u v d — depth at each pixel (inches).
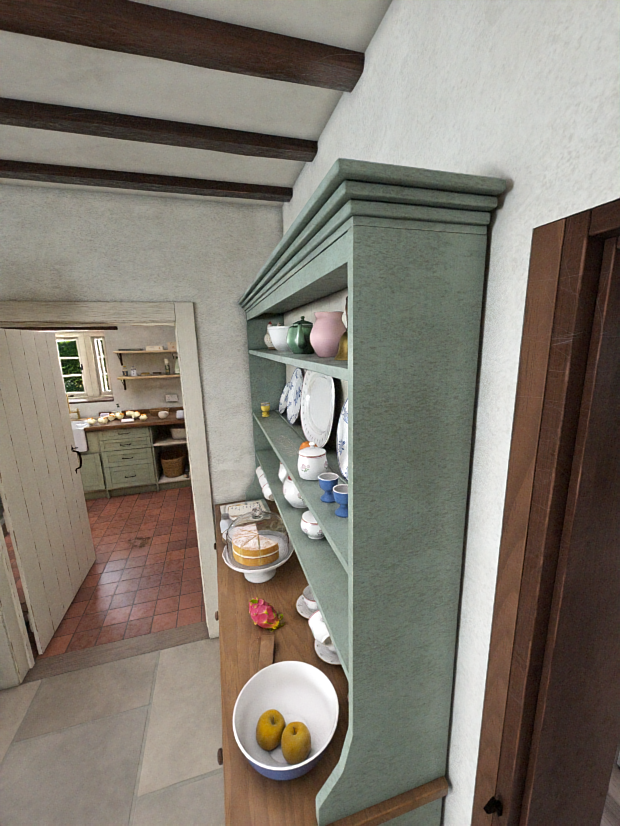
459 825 29.56
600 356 16.87
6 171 52.66
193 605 99.91
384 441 21.75
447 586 25.80
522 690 21.72
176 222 68.28
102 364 188.58
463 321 21.59
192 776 60.53
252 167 56.01
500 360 21.20
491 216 20.94
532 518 19.95
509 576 22.01
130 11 28.54
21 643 79.18
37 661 83.25
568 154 16.34
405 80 28.06
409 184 18.07
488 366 22.17
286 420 67.87
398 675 26.25
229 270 72.73
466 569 25.89
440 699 28.14
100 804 57.13
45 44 32.30
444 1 23.18
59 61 34.27
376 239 19.01
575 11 15.53
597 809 27.33
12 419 80.41
